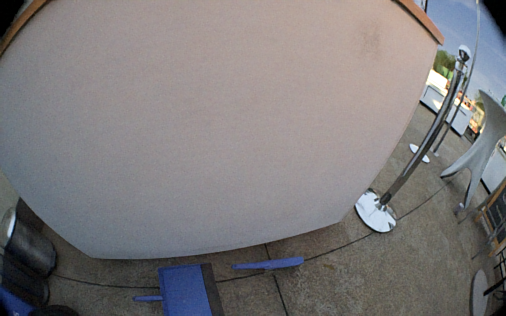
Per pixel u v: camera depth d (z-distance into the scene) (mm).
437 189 1005
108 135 201
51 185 207
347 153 372
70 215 284
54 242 499
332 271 628
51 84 105
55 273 386
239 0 132
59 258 455
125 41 127
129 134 213
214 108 227
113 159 231
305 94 242
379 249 686
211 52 172
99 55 123
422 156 528
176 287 544
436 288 452
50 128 143
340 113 283
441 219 783
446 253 588
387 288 537
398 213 839
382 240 720
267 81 216
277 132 283
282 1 139
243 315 501
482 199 914
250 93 224
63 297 325
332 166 393
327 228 778
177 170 287
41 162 166
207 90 206
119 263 561
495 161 804
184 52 163
